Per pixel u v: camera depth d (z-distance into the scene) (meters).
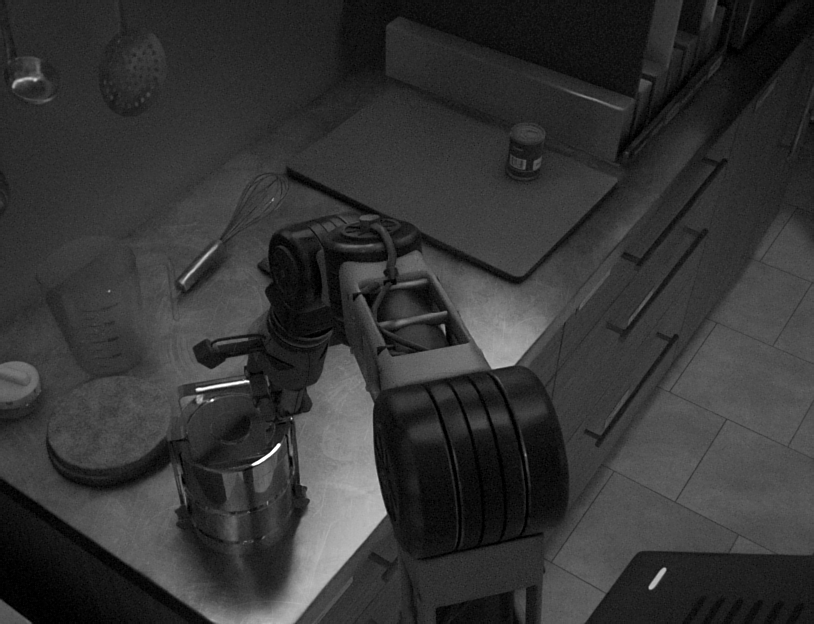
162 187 1.638
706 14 1.886
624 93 1.714
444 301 0.723
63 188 1.464
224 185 1.705
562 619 2.186
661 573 0.422
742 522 2.362
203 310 1.498
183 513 1.214
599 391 1.998
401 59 1.888
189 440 1.133
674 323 2.333
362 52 1.955
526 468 0.584
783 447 2.516
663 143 1.799
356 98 1.890
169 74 1.547
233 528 1.172
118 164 1.535
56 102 1.390
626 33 1.650
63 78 1.383
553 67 1.765
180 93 1.584
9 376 1.329
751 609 0.374
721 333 2.787
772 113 2.276
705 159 1.906
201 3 1.542
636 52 1.659
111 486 1.278
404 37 1.855
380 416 0.617
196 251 1.589
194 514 1.192
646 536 2.333
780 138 2.475
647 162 1.760
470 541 0.598
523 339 1.463
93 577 1.367
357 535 1.232
